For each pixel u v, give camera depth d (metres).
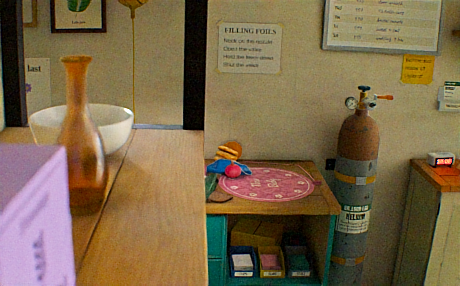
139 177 0.742
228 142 2.696
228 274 2.419
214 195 2.236
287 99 2.658
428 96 2.681
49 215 0.341
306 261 2.473
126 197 0.673
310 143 2.731
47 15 2.487
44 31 2.509
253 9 2.522
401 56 2.615
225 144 2.697
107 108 0.874
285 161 2.725
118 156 0.827
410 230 2.765
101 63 2.568
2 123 0.951
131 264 0.513
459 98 2.676
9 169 0.322
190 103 0.973
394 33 2.571
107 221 0.603
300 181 2.448
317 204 2.206
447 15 2.560
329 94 2.659
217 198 2.207
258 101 2.656
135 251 0.539
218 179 2.341
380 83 2.652
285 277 2.406
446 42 2.601
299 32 2.562
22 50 0.957
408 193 2.803
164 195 0.684
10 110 0.962
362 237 2.653
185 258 0.530
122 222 0.603
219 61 2.585
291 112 2.679
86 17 2.491
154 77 2.600
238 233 2.615
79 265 0.508
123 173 0.755
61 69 2.568
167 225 0.600
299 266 2.434
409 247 2.767
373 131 2.500
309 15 2.540
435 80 2.658
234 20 2.534
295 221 2.838
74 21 2.494
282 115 2.682
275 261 2.468
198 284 0.484
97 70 2.577
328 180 2.795
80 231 0.576
